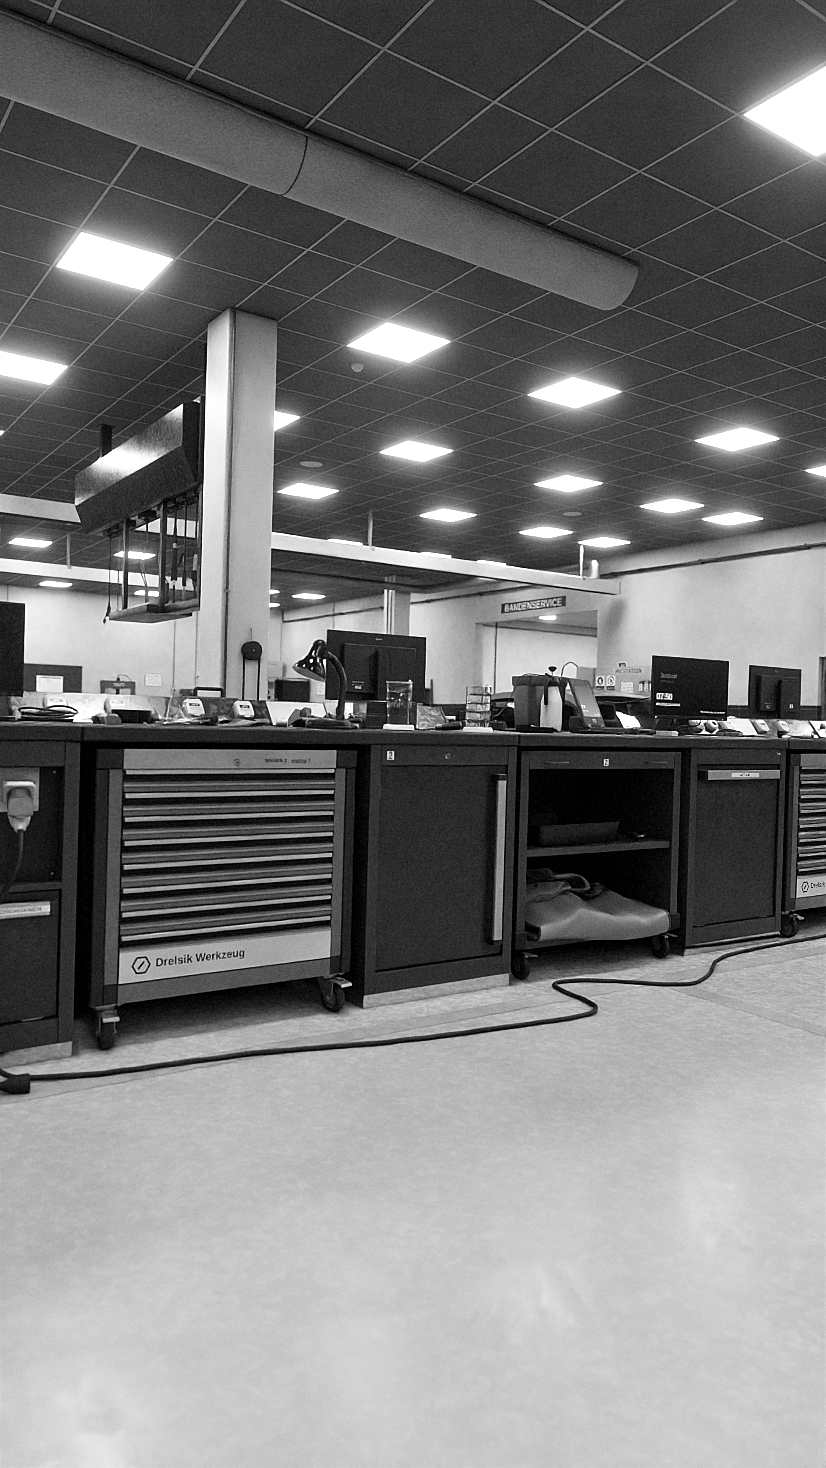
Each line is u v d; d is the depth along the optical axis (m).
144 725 3.144
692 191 5.255
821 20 3.964
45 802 2.968
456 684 20.133
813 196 5.270
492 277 6.338
